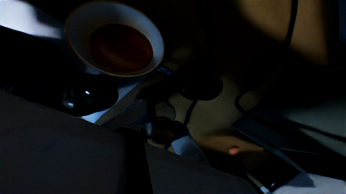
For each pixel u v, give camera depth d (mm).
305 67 227
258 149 335
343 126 140
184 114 191
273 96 226
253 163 370
